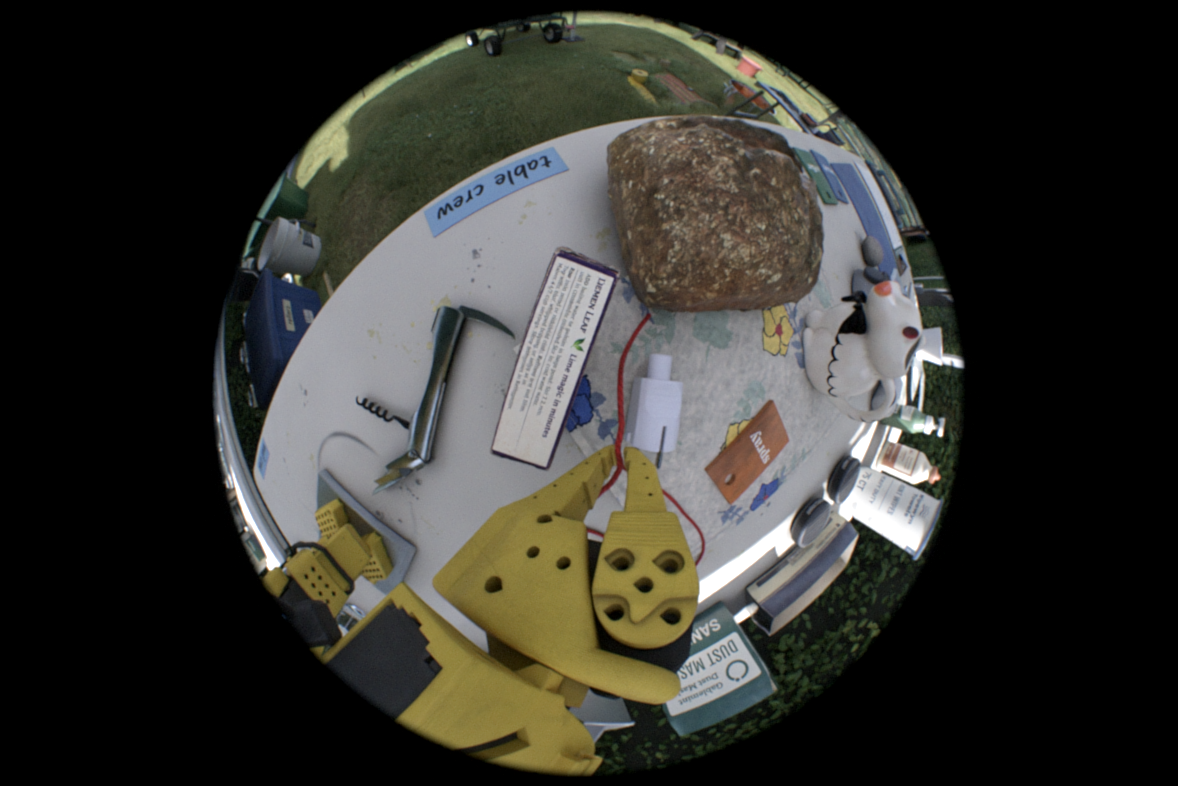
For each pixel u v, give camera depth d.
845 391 0.135
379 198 0.636
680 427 0.167
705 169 0.068
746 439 0.171
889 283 0.073
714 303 0.113
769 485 0.192
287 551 0.179
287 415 0.126
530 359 0.077
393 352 0.137
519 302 0.142
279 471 0.130
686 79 0.599
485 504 0.164
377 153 0.540
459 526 0.165
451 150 0.616
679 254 0.091
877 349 0.091
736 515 0.192
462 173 0.655
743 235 0.078
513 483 0.163
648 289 0.111
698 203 0.077
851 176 0.138
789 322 0.164
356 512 0.141
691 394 0.163
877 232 0.162
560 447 0.162
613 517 0.051
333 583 0.070
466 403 0.149
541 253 0.138
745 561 0.216
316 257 0.607
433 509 0.160
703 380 0.163
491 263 0.135
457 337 0.136
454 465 0.156
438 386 0.134
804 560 0.201
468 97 0.530
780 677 0.174
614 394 0.157
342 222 0.610
